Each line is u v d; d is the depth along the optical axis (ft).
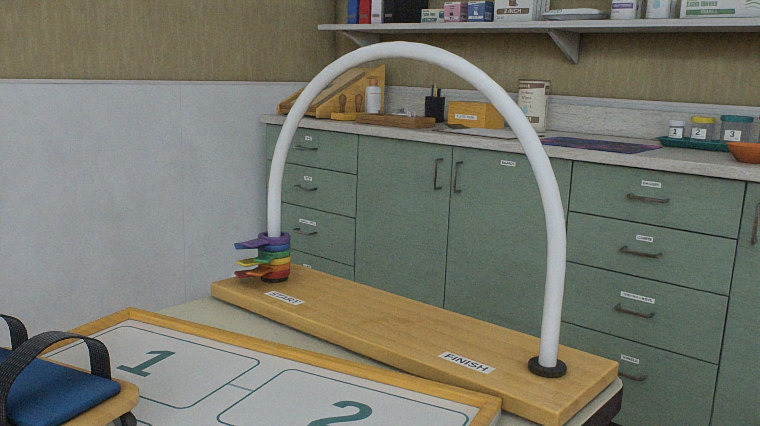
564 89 8.227
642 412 6.326
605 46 7.835
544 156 2.458
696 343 5.923
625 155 6.009
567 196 6.509
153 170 8.393
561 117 8.153
